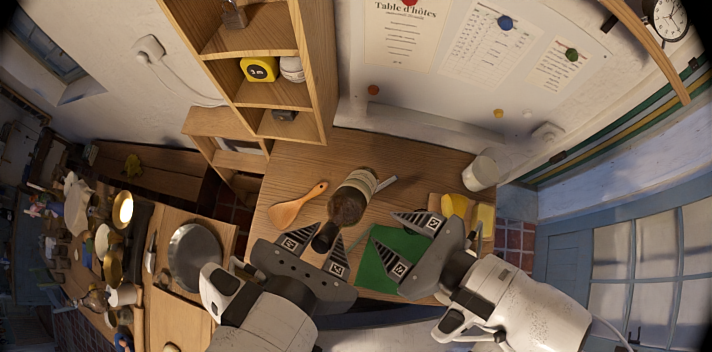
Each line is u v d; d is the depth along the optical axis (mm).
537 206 1570
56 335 1071
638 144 559
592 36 188
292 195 724
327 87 441
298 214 710
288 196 724
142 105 755
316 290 240
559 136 474
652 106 339
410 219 359
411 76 470
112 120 934
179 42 421
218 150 948
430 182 731
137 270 710
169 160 1213
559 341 133
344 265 309
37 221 1028
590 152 881
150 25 337
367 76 502
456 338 222
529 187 1611
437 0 268
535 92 381
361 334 665
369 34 377
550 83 336
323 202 718
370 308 1193
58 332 1100
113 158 1241
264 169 926
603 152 817
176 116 857
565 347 126
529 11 215
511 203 1581
